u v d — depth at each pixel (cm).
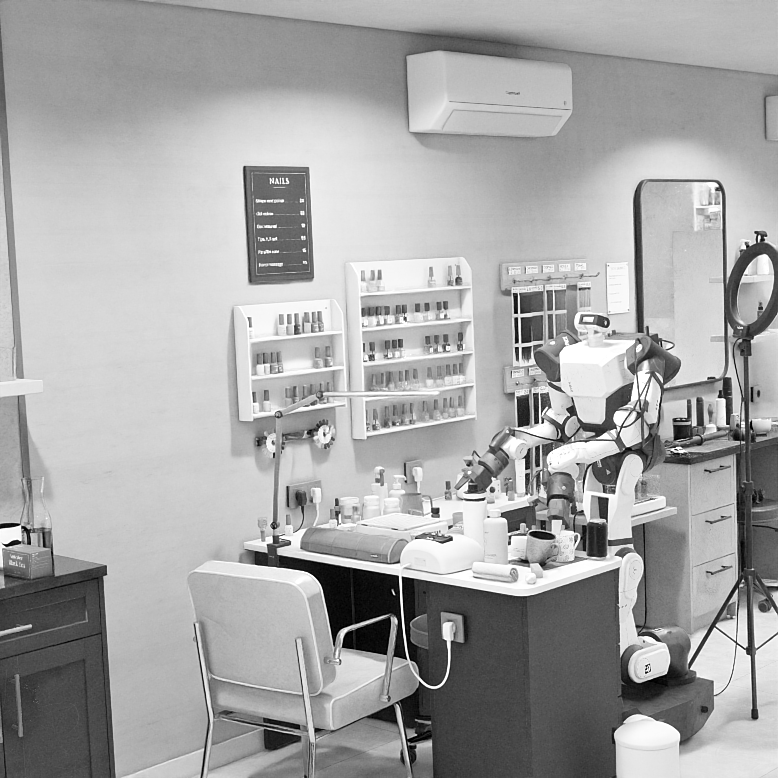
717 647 618.5
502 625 427.9
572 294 636.2
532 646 423.1
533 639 423.4
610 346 483.6
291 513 520.0
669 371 473.1
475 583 429.0
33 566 391.4
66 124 445.7
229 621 427.7
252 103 499.4
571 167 632.2
